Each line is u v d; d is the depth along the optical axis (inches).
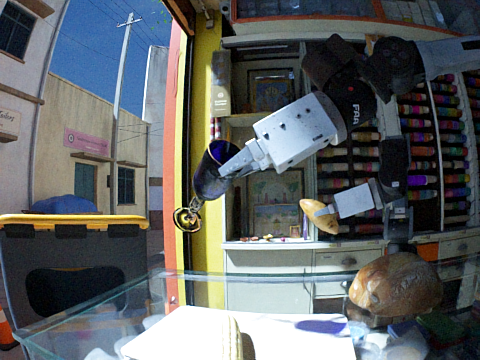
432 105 59.48
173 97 72.42
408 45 9.99
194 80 71.67
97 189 278.92
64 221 24.80
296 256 63.69
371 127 68.05
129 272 32.13
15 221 21.29
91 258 29.19
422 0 55.72
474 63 8.79
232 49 72.54
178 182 70.34
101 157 259.32
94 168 281.43
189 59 72.34
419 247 57.75
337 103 11.92
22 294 23.12
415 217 63.96
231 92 72.59
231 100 72.43
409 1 61.23
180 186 70.17
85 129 257.76
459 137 58.17
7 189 155.76
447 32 51.51
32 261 24.48
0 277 101.72
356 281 19.44
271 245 63.40
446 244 56.02
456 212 61.15
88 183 268.99
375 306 15.85
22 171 172.78
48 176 204.34
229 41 69.00
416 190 60.98
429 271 15.15
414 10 56.36
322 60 12.72
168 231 69.96
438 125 59.93
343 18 57.47
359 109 11.84
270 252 64.89
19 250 23.55
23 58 161.27
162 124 419.43
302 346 13.05
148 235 333.14
